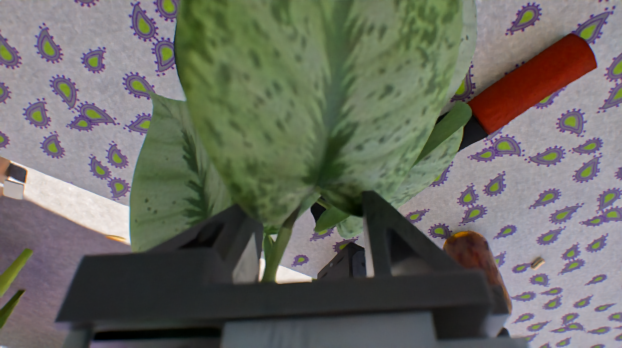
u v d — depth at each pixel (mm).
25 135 441
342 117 113
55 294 2226
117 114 419
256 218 105
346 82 109
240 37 86
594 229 511
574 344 712
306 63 97
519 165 447
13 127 434
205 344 85
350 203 132
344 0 102
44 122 429
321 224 181
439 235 528
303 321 75
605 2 329
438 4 110
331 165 121
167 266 83
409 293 74
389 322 73
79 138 442
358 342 71
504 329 421
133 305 78
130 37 364
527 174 455
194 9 80
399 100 116
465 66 185
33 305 2316
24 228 1856
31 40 368
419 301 73
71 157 460
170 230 157
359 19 104
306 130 106
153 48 370
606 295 608
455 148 193
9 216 1804
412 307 72
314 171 118
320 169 121
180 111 180
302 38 94
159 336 83
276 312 74
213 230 113
